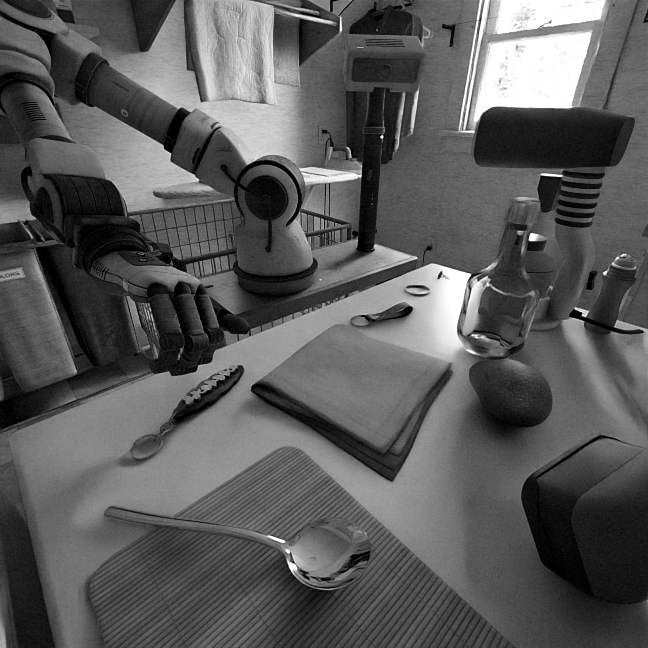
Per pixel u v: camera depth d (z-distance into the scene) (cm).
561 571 22.1
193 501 27.7
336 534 24.6
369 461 30.9
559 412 36.6
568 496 20.7
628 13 153.8
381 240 292.8
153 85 167.3
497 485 29.2
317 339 45.6
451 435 33.7
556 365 43.5
